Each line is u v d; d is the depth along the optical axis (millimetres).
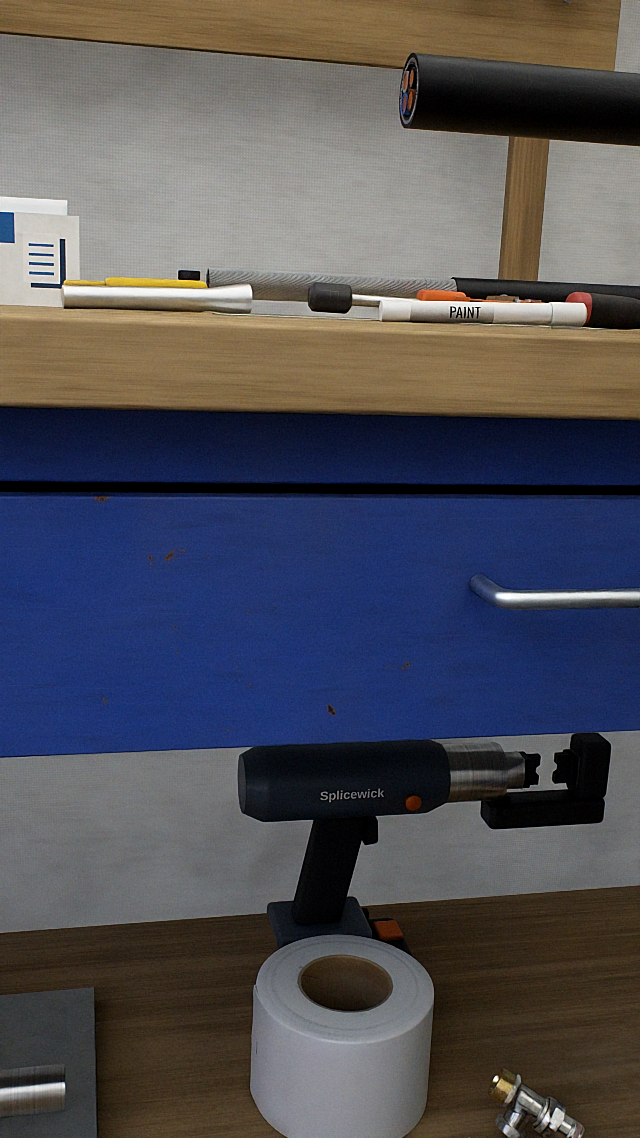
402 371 506
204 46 1032
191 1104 941
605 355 524
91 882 1309
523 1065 1007
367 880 1384
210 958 1152
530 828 1413
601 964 1170
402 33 1065
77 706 544
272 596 551
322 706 571
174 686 552
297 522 545
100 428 529
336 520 548
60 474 530
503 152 1199
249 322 490
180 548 536
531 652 588
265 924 1220
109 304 801
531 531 571
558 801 1108
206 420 538
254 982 1115
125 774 1284
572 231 1236
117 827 1298
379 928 1116
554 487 1117
